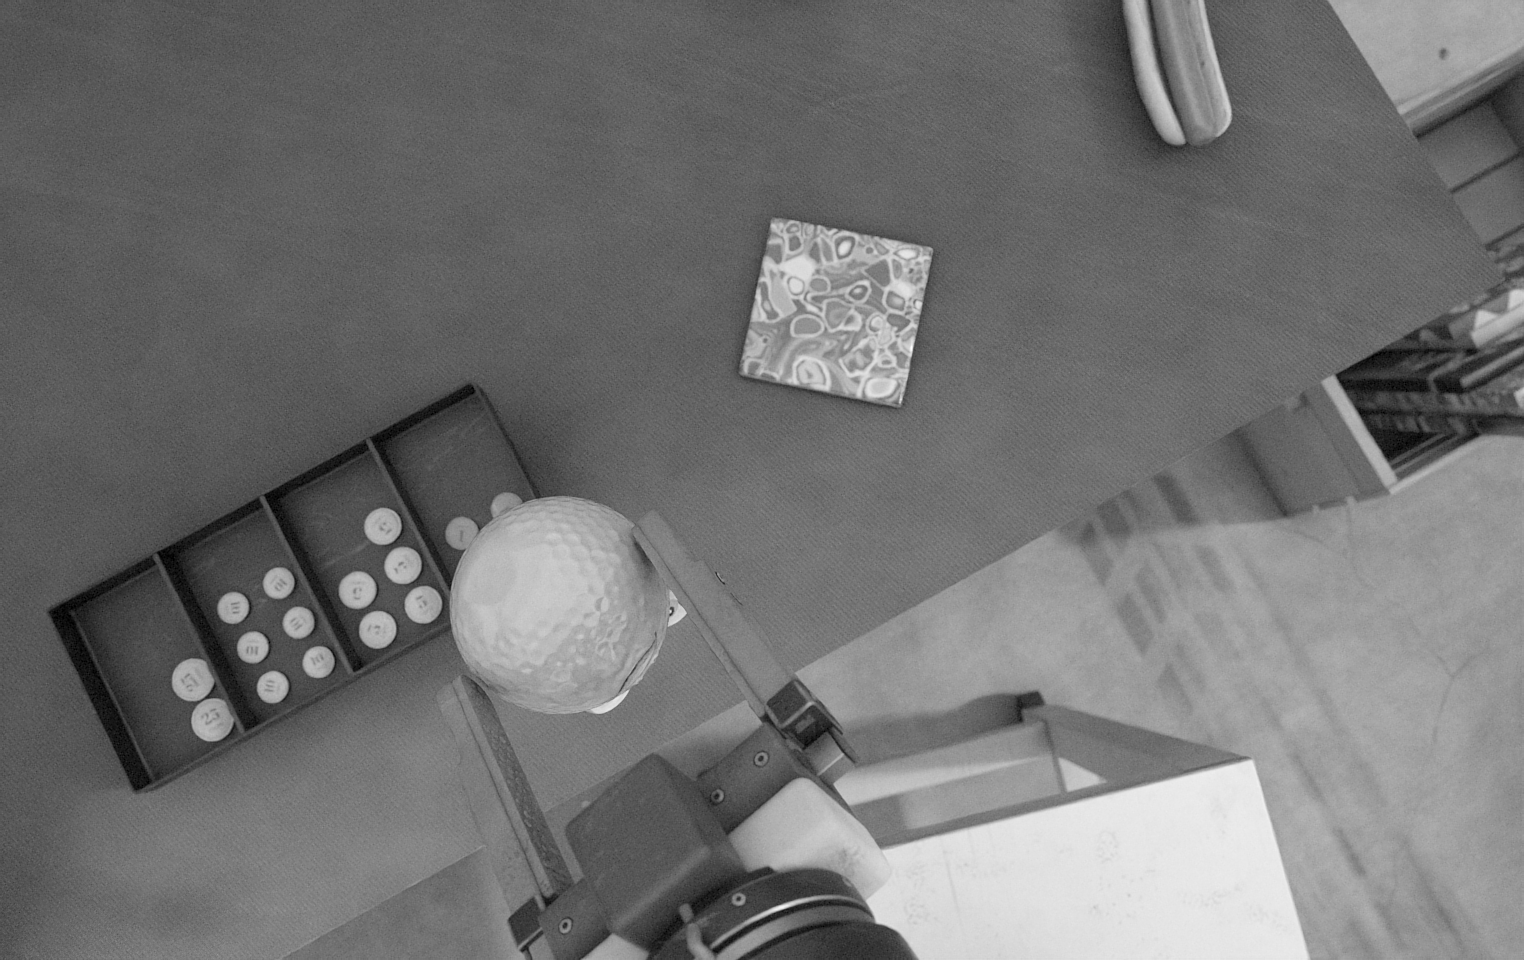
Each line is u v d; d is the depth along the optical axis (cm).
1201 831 79.2
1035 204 77.5
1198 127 73.9
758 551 75.6
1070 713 126.4
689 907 29.4
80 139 79.2
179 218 78.5
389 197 78.4
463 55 79.2
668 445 76.4
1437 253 76.7
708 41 79.0
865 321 76.1
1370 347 76.1
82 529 76.6
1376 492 125.5
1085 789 83.7
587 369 77.0
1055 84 78.2
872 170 77.9
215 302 77.9
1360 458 125.0
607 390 76.8
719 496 76.0
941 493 75.8
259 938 73.9
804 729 34.0
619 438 76.5
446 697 40.7
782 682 34.5
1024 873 79.1
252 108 79.1
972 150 77.9
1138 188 77.5
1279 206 77.2
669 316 77.2
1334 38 78.2
